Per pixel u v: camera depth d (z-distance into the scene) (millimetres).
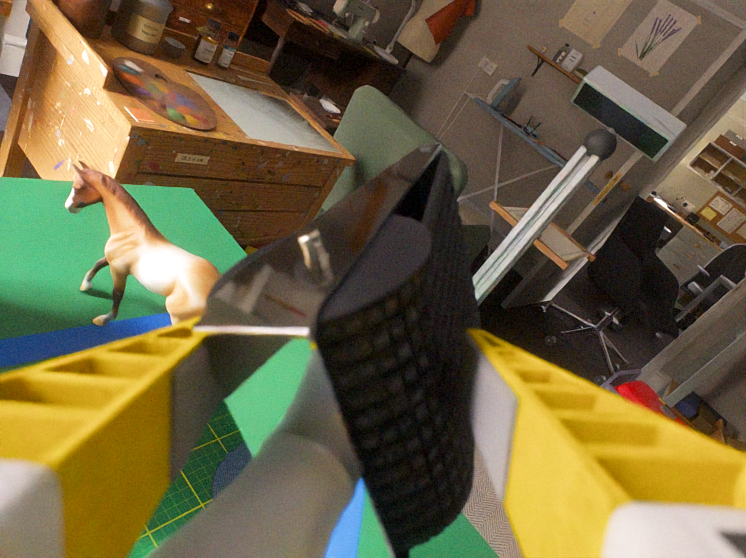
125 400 72
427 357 117
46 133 1097
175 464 90
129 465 73
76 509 59
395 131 1918
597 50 3730
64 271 568
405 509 124
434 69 4454
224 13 2787
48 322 508
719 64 2649
